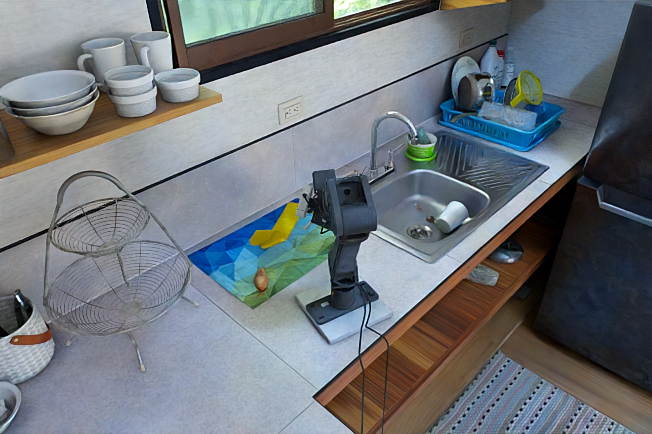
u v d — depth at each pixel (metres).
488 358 2.247
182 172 1.441
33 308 1.149
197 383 1.145
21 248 1.186
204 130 1.449
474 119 2.138
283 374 1.161
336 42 1.703
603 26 2.252
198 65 1.383
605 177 1.845
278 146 1.676
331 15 1.673
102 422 1.068
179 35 1.308
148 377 1.161
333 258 1.202
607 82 2.338
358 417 1.570
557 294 2.172
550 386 2.139
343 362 1.186
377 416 1.572
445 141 2.125
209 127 1.458
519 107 2.243
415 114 2.220
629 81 1.658
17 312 1.182
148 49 1.088
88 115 0.949
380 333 1.258
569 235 2.015
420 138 1.988
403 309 1.325
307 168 1.828
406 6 1.935
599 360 2.158
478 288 2.040
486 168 1.931
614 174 1.817
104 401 1.111
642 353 2.003
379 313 1.292
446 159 1.997
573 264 2.055
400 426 1.966
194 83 1.052
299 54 1.602
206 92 1.108
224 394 1.120
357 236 1.060
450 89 2.358
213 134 1.478
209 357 1.206
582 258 2.015
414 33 2.004
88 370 1.181
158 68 1.130
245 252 1.534
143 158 1.341
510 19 2.530
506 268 2.138
